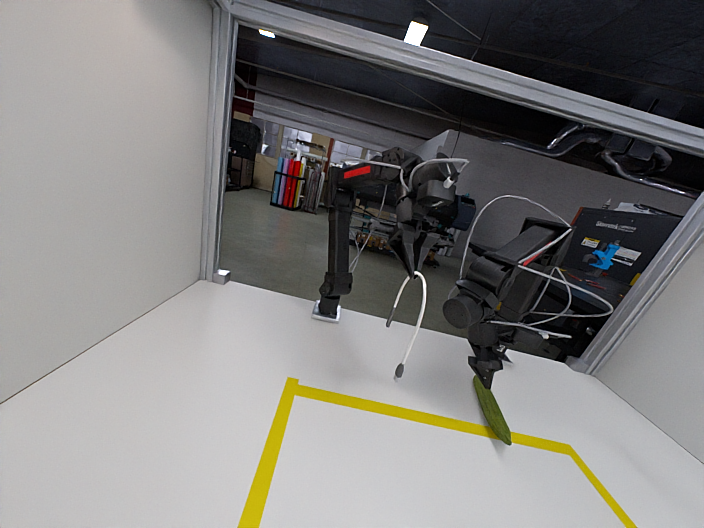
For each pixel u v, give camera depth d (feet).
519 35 12.353
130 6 1.151
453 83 1.812
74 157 1.081
